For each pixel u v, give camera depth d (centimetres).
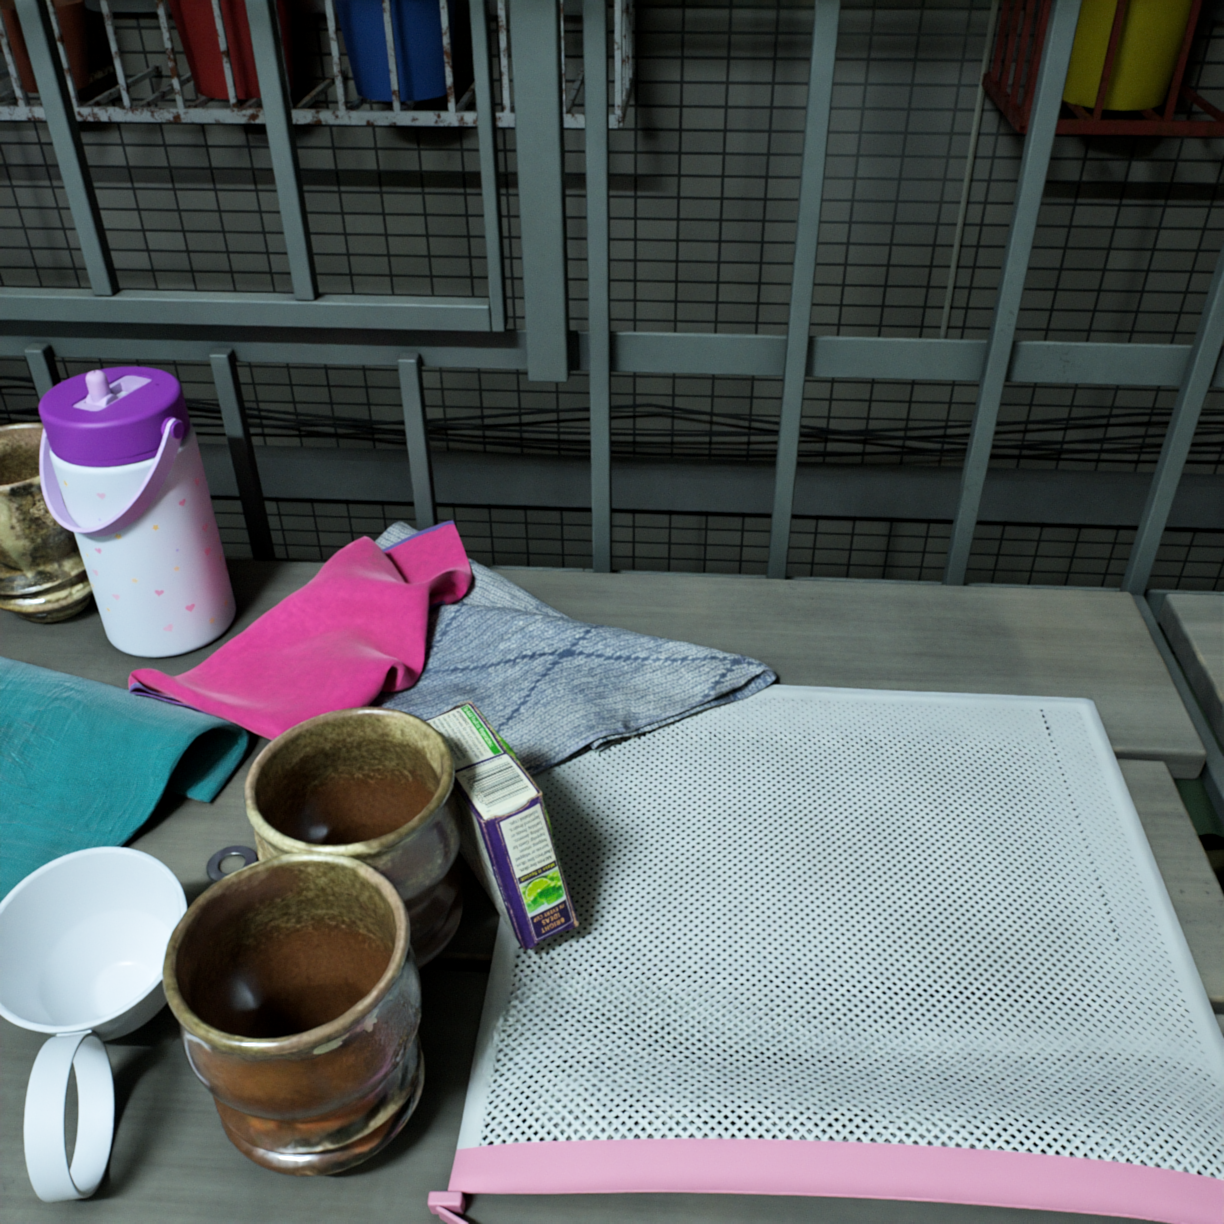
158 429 61.4
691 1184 41.9
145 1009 45.2
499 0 216.3
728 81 261.1
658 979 51.4
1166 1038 47.7
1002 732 62.8
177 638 67.7
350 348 72.0
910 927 52.5
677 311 292.7
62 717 60.0
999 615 71.5
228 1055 37.1
